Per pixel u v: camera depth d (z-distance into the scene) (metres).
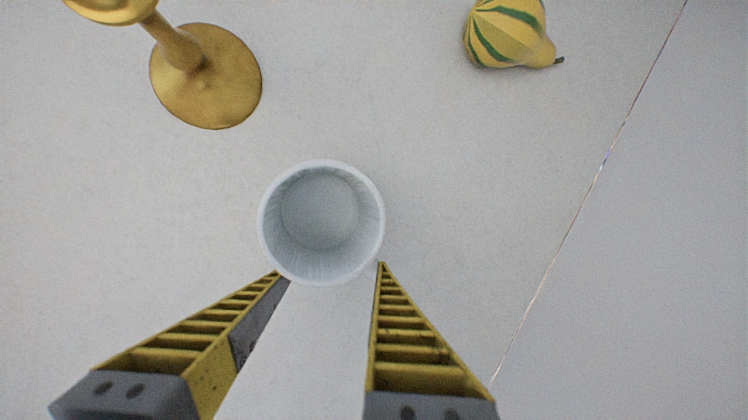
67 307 0.209
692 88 0.261
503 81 0.270
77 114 0.198
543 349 0.270
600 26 0.289
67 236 0.204
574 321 0.257
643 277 0.226
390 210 0.258
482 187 0.277
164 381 0.084
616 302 0.235
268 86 0.224
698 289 0.194
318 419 0.263
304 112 0.232
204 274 0.228
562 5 0.276
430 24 0.249
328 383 0.262
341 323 0.259
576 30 0.283
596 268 0.262
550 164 0.292
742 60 0.236
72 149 0.200
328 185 0.236
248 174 0.228
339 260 0.189
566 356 0.249
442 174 0.266
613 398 0.207
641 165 0.270
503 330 0.300
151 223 0.216
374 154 0.249
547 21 0.274
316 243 0.237
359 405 0.271
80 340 0.213
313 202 0.235
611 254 0.256
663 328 0.201
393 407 0.072
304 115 0.233
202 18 0.209
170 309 0.225
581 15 0.282
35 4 0.187
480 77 0.264
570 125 0.293
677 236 0.219
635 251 0.240
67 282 0.207
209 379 0.096
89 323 0.213
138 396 0.079
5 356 0.203
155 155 0.212
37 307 0.205
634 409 0.195
